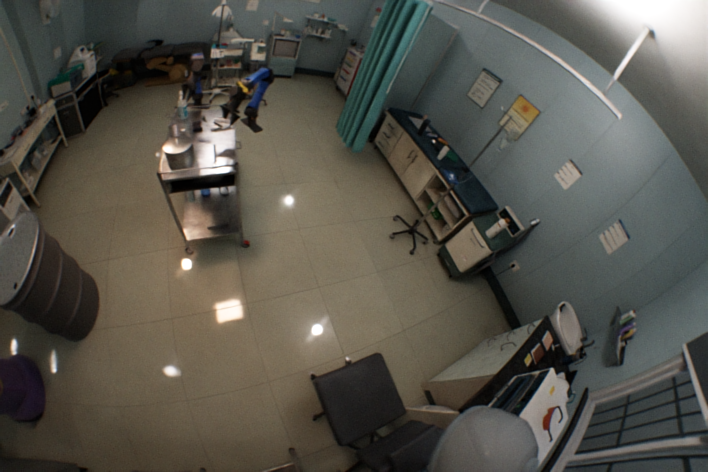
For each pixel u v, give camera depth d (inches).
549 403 26.53
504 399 32.44
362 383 44.85
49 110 34.75
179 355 48.96
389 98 115.06
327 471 43.84
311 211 91.26
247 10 107.31
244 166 92.90
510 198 87.52
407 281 87.81
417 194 107.17
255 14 112.61
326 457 46.36
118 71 87.39
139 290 52.89
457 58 91.52
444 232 102.67
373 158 126.80
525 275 85.21
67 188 53.31
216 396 47.06
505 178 87.90
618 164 42.84
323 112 140.29
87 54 42.99
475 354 66.08
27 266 15.34
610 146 44.09
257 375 54.13
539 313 79.39
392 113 110.43
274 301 67.43
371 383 45.38
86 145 66.71
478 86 87.08
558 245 70.61
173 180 40.66
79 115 58.10
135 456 25.74
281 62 143.21
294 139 114.01
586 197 57.59
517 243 82.53
